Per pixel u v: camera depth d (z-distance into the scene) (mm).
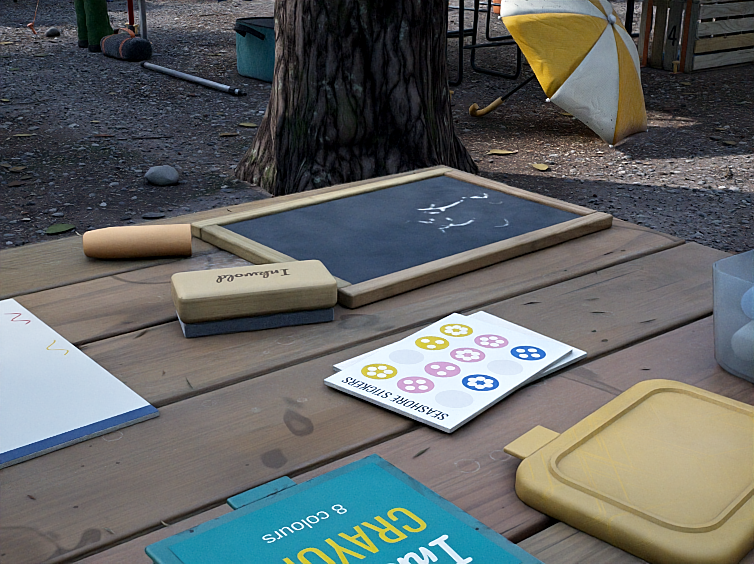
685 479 452
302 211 840
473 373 564
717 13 4732
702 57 4759
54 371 567
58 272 723
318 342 615
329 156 2544
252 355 596
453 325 626
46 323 637
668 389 532
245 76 4544
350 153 2571
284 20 2598
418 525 400
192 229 798
